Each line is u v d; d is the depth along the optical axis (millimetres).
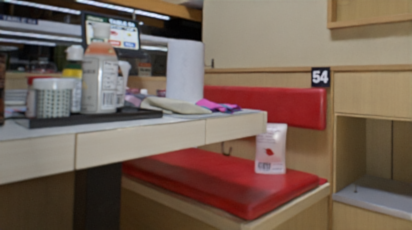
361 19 1182
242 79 1566
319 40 1325
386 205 1126
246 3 1595
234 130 817
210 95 1626
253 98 1441
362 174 1473
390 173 1439
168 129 656
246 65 1578
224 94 1561
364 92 1177
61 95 583
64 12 3037
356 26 1219
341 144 1285
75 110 657
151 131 625
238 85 1581
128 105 917
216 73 1686
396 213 1086
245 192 988
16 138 452
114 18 1421
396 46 1129
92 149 535
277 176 1163
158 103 800
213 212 953
